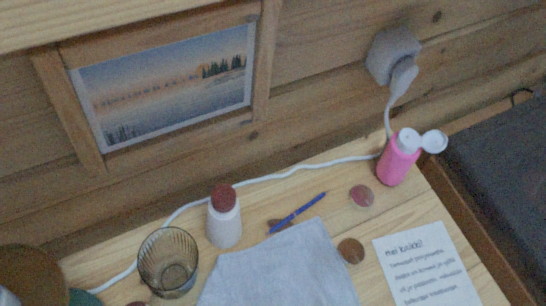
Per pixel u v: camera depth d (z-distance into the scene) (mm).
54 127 436
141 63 417
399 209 710
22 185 478
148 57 416
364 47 601
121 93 435
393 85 612
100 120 449
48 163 482
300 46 530
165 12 127
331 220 684
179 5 127
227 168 675
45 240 583
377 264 652
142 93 449
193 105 505
